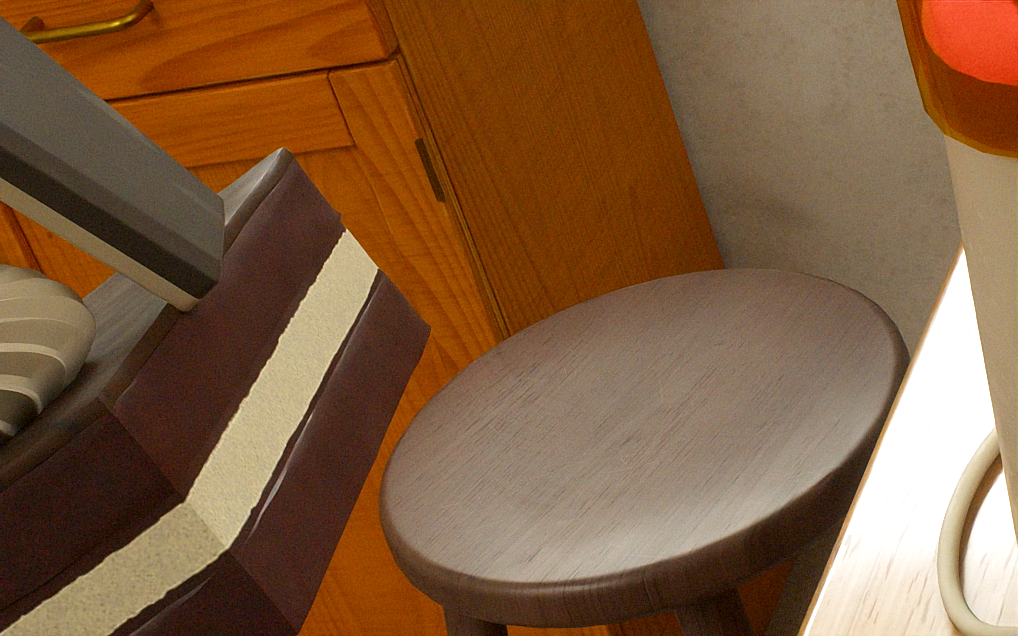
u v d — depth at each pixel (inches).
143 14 72.18
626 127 84.02
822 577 29.05
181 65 73.50
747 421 53.78
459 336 75.46
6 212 79.54
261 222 15.81
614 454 54.44
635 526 51.67
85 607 13.06
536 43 78.66
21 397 13.32
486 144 75.23
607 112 82.81
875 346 54.48
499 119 76.09
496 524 53.48
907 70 84.12
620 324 59.12
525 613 51.29
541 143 78.43
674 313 58.73
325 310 15.86
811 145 87.09
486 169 75.11
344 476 14.58
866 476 30.45
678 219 87.18
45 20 74.40
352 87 71.69
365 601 84.07
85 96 14.08
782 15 84.65
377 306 16.63
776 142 87.53
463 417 57.80
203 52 72.93
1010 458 22.83
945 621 27.57
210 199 14.38
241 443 13.69
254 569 12.93
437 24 73.16
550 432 56.09
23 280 13.62
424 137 72.13
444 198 72.58
